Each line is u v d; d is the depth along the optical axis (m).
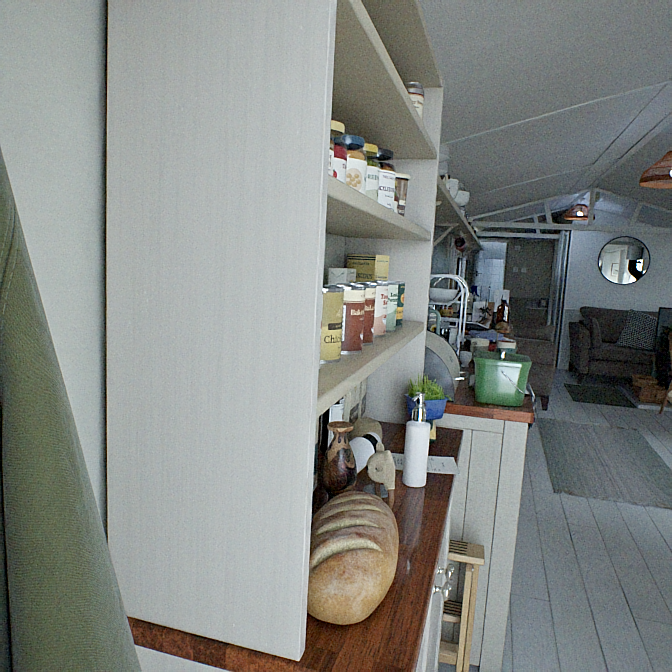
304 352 0.569
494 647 1.805
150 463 0.637
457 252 6.184
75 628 0.326
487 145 3.008
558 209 7.908
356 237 1.525
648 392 5.745
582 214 7.182
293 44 0.536
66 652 0.320
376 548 0.720
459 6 1.394
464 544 1.706
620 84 2.378
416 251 1.494
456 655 1.640
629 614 2.185
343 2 0.598
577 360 6.947
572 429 4.759
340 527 0.746
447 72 1.825
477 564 1.567
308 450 0.581
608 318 7.210
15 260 0.342
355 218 0.871
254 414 0.593
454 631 1.841
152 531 0.647
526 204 6.330
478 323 3.790
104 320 0.671
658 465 3.940
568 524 2.960
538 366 5.349
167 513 0.639
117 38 0.588
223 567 0.626
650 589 2.369
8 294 0.334
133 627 0.662
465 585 1.593
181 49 0.569
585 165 4.441
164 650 0.653
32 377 0.334
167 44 0.573
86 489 0.361
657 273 7.317
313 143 0.542
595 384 6.813
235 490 0.610
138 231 0.607
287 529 0.598
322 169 0.543
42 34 0.543
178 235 0.594
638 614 2.187
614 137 3.533
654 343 6.448
